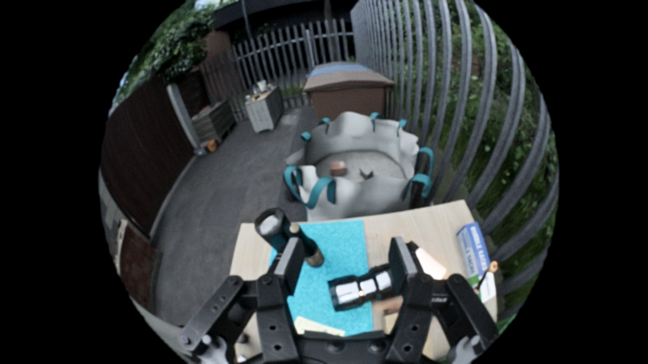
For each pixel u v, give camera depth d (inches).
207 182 84.77
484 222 18.31
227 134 130.39
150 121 59.91
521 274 6.54
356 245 21.09
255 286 2.73
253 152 98.11
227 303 2.00
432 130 88.15
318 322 14.28
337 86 47.52
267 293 2.41
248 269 19.93
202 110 108.98
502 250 12.79
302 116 124.60
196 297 37.18
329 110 54.66
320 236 22.75
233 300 2.15
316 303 16.12
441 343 8.73
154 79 50.73
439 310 2.14
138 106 43.33
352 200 29.88
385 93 50.45
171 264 46.14
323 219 40.38
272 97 111.19
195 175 93.57
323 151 55.81
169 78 64.96
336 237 22.34
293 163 38.62
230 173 86.65
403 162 46.56
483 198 48.69
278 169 82.18
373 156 55.27
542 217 5.19
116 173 30.67
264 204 67.35
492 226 16.21
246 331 13.08
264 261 20.81
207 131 109.47
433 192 38.12
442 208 22.59
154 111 61.89
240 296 2.37
